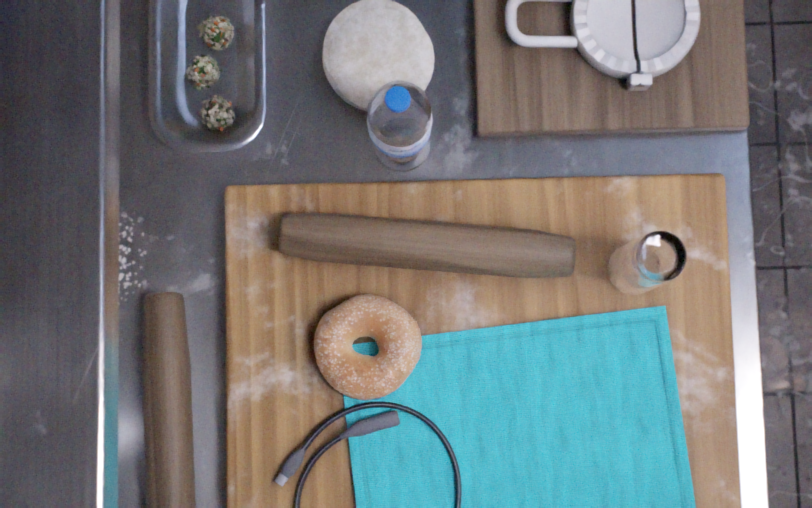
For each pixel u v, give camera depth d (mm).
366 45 966
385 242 906
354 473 923
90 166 497
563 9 973
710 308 935
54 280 492
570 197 946
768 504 946
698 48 967
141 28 998
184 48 992
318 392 934
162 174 984
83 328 490
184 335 944
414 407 927
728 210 971
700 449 923
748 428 952
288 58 992
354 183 953
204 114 971
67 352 489
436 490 920
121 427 963
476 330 933
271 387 936
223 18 985
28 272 493
